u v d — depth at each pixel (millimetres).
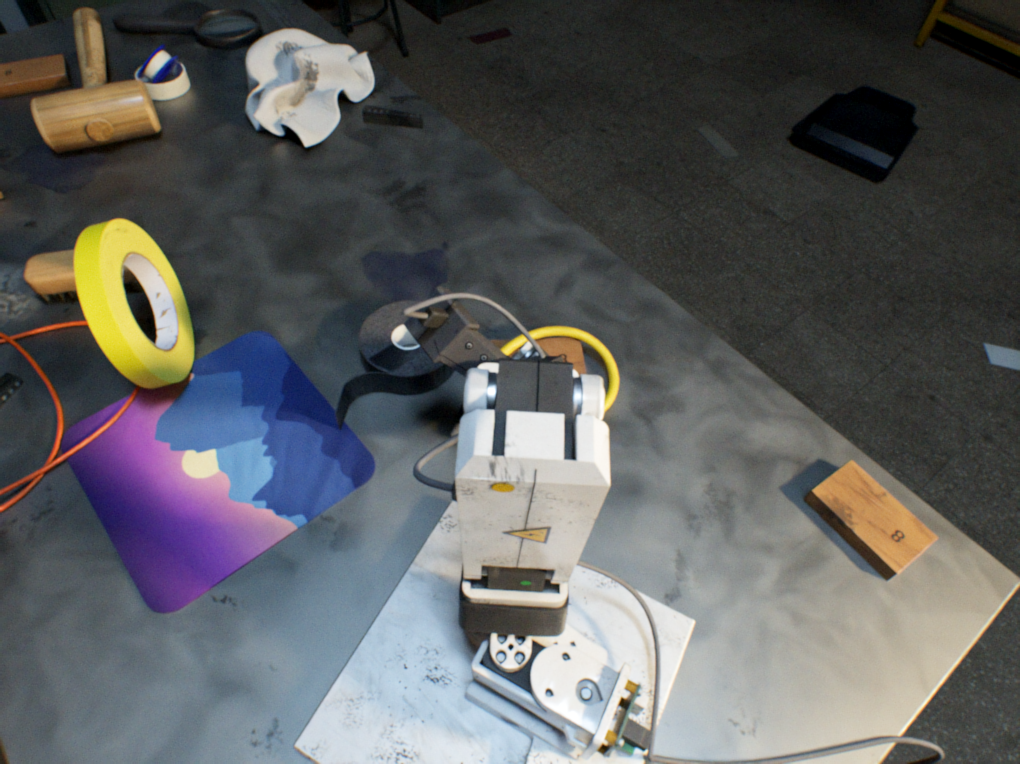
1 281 628
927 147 2344
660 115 2401
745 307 1869
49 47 867
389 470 527
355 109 810
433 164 753
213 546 483
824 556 498
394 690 419
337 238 678
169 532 488
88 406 552
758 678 446
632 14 2829
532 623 354
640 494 522
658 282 1914
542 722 392
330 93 791
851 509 503
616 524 507
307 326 610
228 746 412
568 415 243
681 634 445
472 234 688
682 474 534
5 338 581
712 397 579
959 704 1284
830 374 1741
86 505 501
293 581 473
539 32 2715
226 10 910
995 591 487
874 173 2186
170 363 534
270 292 632
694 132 2348
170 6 939
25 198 697
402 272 653
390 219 697
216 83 832
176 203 700
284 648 447
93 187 711
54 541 484
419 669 427
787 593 481
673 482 530
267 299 627
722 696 439
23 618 452
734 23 2815
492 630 358
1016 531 1500
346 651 447
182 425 541
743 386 587
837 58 2677
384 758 397
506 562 312
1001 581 491
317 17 935
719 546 500
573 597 457
